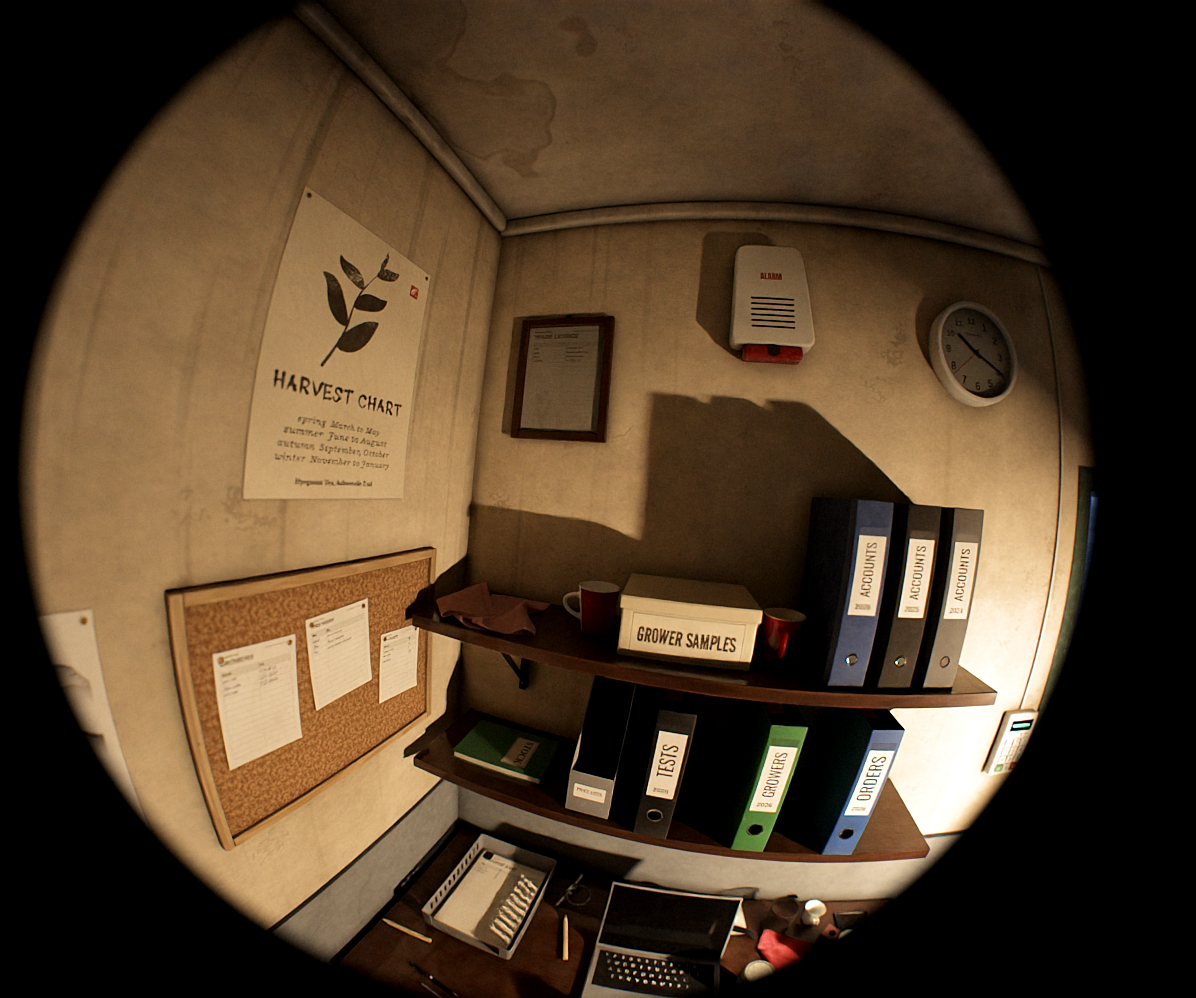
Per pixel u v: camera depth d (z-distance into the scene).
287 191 0.459
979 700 0.432
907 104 0.411
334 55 0.436
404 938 0.587
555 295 1.037
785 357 0.793
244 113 0.346
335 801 0.607
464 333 0.985
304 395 0.566
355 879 0.612
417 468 0.863
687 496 0.905
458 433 1.007
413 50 0.486
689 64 0.494
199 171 0.323
